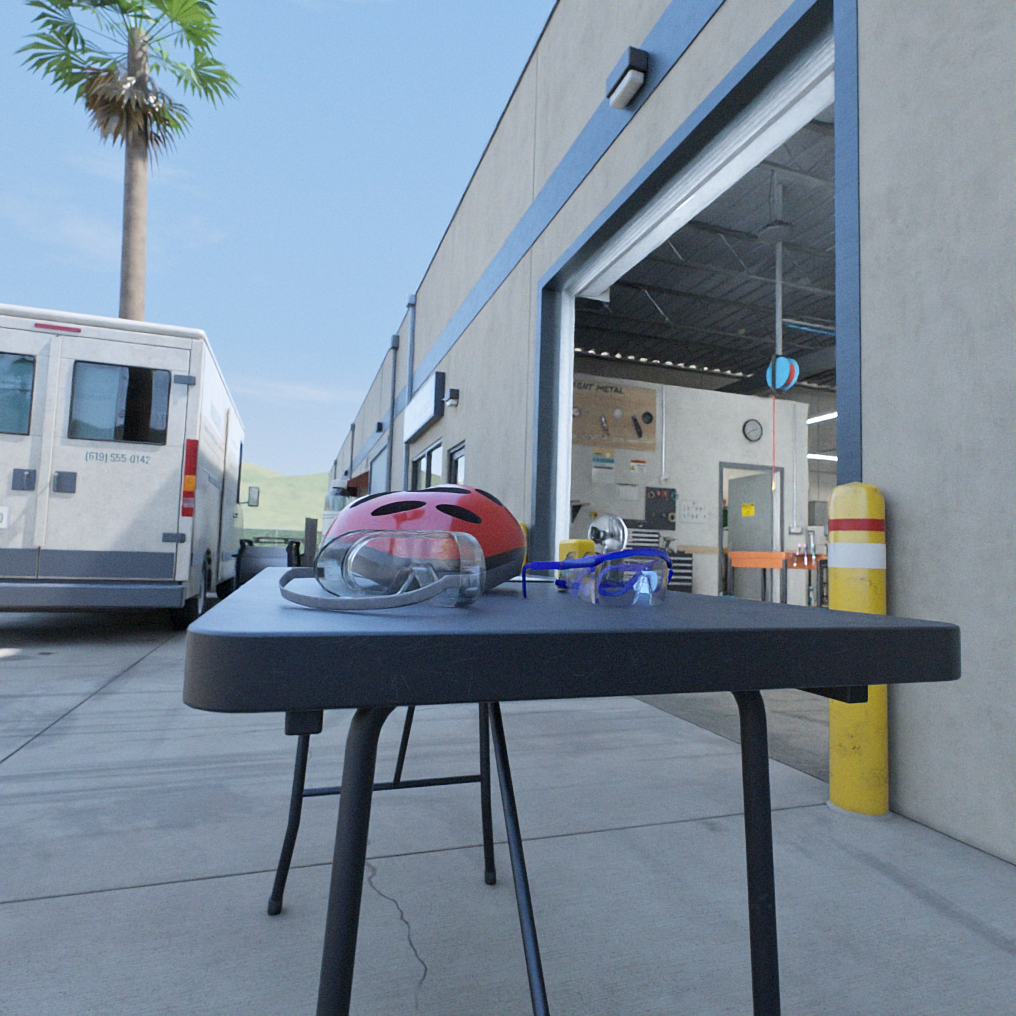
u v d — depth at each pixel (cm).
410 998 111.1
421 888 147.5
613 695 41.6
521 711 317.3
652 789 215.6
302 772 134.8
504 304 632.4
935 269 199.4
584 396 776.4
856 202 229.0
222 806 190.3
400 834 175.3
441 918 135.7
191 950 122.3
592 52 460.3
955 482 189.8
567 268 495.1
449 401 794.8
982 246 185.9
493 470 637.9
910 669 49.9
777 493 868.0
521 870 66.7
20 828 171.6
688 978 118.8
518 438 570.3
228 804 191.9
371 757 49.0
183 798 195.3
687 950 127.3
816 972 121.7
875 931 136.0
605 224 427.9
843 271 233.0
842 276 233.3
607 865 161.4
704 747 266.1
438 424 903.4
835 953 127.9
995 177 183.4
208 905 137.8
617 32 423.1
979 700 179.9
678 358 1300.9
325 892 144.5
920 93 207.7
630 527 748.6
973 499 184.4
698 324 1099.3
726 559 968.7
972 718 181.4
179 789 202.4
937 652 51.0
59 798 192.3
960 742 184.3
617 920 137.0
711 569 822.1
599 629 41.7
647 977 118.7
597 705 335.4
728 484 963.1
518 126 619.8
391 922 133.7
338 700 36.1
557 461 528.2
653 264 889.4
